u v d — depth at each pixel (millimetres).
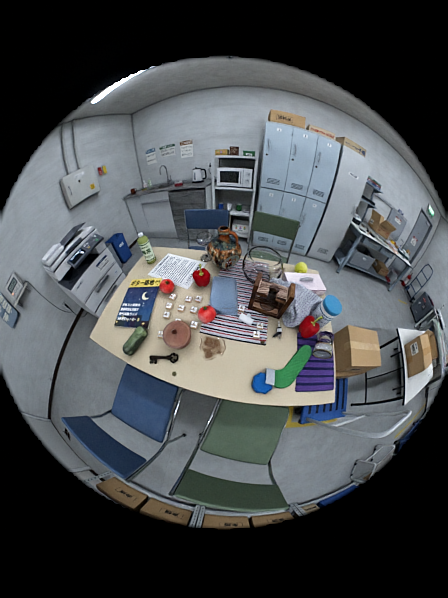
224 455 377
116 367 985
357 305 1386
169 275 731
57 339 859
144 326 539
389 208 930
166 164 1561
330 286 1589
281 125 641
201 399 897
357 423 520
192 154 1415
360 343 539
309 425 679
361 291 1535
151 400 547
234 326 555
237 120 889
